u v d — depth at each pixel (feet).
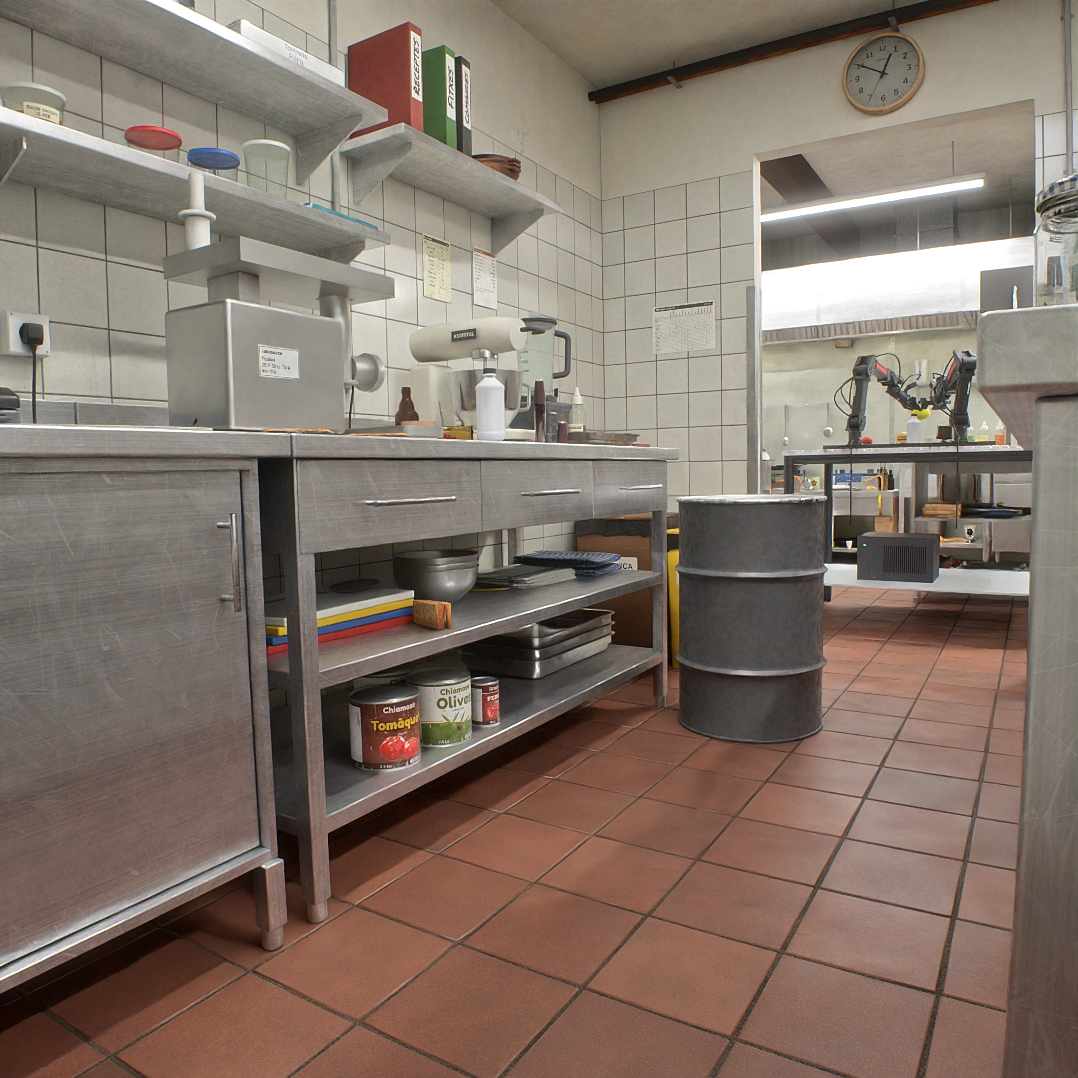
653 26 10.380
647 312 12.050
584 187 11.851
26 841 3.504
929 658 11.305
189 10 5.286
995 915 4.750
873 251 23.725
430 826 6.236
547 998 4.125
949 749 7.638
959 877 5.229
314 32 7.405
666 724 8.660
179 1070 3.601
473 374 7.559
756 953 4.475
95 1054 3.692
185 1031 3.872
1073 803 1.309
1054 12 9.032
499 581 8.300
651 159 11.827
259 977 4.334
